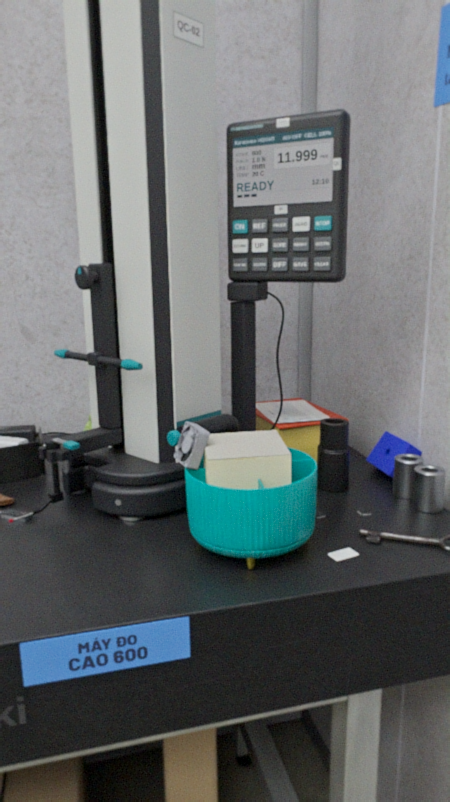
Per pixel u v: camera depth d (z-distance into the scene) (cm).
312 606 67.2
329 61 121.5
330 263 83.7
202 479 76.0
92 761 152.3
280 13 124.2
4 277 122.2
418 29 91.5
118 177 83.6
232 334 94.3
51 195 121.0
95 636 61.1
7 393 127.5
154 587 68.6
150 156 79.5
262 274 89.0
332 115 79.6
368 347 114.3
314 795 142.1
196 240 85.7
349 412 124.3
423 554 75.3
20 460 102.4
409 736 109.8
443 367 91.6
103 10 79.6
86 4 82.0
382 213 105.7
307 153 82.1
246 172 86.7
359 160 112.4
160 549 77.6
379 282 108.5
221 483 71.4
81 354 91.3
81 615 63.4
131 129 80.1
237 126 86.0
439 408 93.4
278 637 67.0
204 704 66.5
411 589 70.2
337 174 80.9
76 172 89.8
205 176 85.2
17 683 60.3
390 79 100.1
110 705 63.5
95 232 89.4
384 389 109.5
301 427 102.8
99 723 63.7
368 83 107.1
